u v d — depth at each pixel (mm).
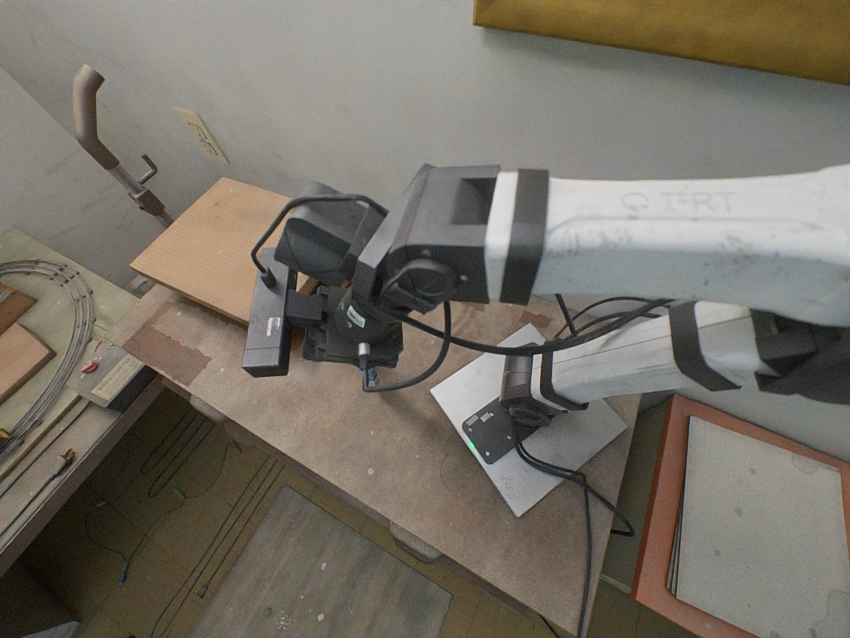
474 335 587
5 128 980
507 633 1050
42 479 690
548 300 621
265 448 668
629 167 366
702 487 568
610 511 449
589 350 321
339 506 1252
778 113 275
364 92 447
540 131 380
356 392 552
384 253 218
